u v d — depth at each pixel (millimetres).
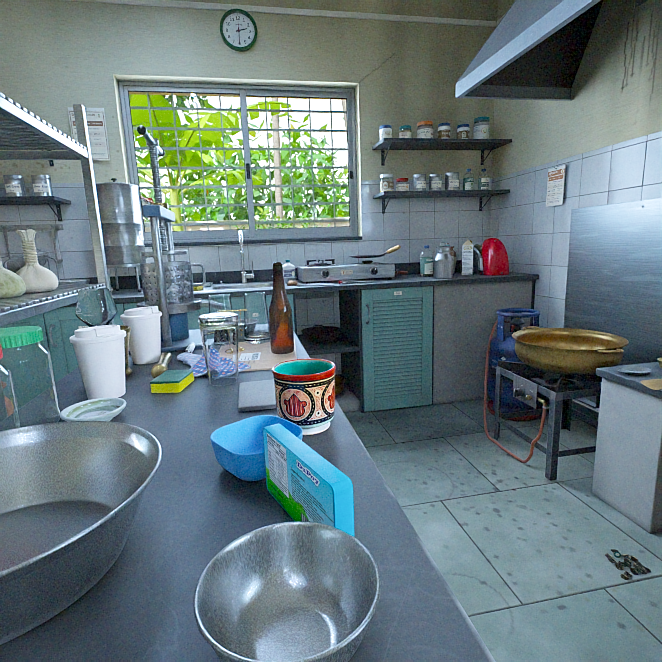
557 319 2734
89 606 336
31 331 628
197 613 265
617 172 2223
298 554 346
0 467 465
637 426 1609
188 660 288
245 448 569
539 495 1860
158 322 1067
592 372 1931
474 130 3101
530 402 2058
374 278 3059
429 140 2922
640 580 1384
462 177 3285
